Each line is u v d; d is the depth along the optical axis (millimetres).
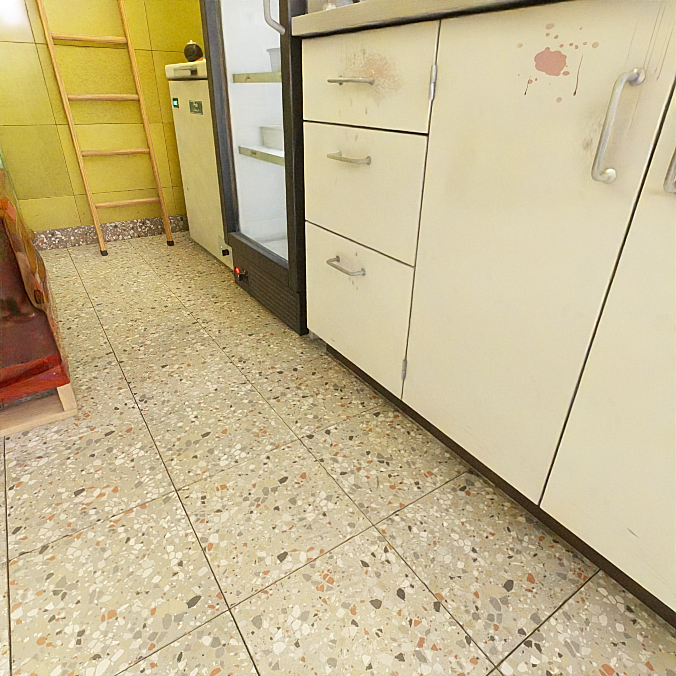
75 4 2039
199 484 978
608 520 700
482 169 730
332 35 957
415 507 934
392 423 1170
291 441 1104
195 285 1969
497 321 782
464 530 887
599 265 614
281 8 1080
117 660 675
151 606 746
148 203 2337
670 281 548
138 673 660
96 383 1304
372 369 1154
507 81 657
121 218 2495
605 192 584
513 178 688
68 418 1164
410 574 804
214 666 670
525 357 753
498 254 746
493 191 724
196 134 1988
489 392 839
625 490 664
